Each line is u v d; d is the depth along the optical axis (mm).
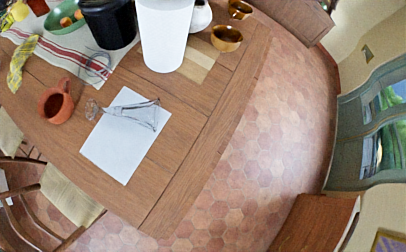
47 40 498
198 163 428
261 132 1217
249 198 1134
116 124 443
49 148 432
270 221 1098
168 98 456
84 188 416
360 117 714
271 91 1278
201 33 497
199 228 1101
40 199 1118
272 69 1318
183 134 440
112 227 1099
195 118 447
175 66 448
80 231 636
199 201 1135
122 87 461
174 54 383
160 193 416
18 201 1105
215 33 463
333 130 1229
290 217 1004
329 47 1224
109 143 435
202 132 441
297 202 1026
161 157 431
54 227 1083
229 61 479
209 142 437
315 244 559
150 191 416
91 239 1078
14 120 446
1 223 1045
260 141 1205
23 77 473
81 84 464
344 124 1074
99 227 1097
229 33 457
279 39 1395
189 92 459
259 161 1180
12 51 502
